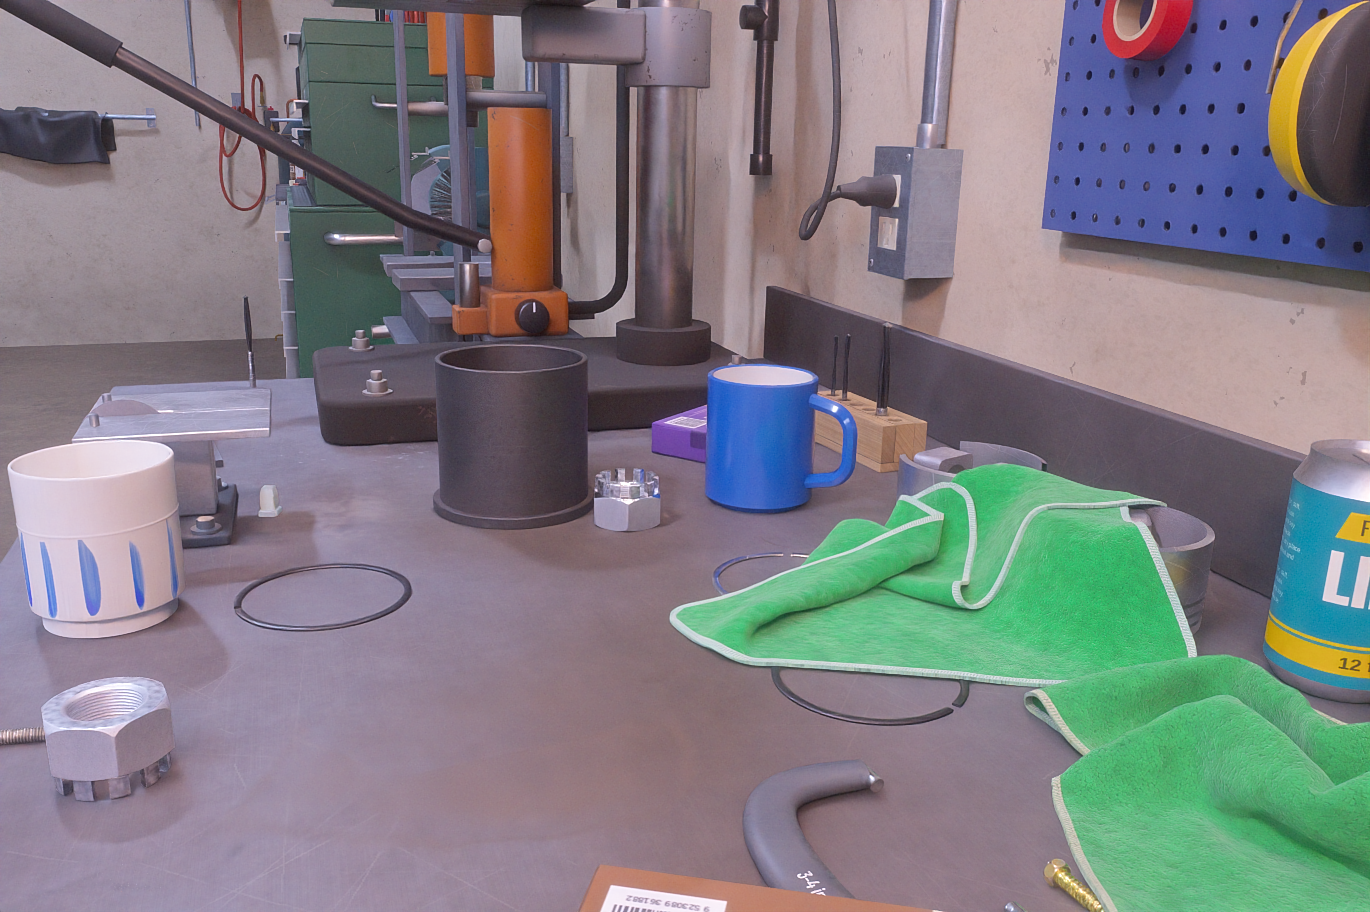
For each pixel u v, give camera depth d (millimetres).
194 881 416
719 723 536
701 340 1170
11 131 5797
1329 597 554
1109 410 823
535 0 1024
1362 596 547
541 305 1280
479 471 787
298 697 552
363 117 2749
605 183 2196
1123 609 607
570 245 2503
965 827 458
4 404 4899
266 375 5582
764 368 881
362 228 2793
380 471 919
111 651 596
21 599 658
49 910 399
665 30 1076
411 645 610
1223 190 722
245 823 451
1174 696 529
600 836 447
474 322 1306
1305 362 701
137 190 6152
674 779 488
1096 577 616
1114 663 592
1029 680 580
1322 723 461
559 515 802
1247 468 706
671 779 488
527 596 678
